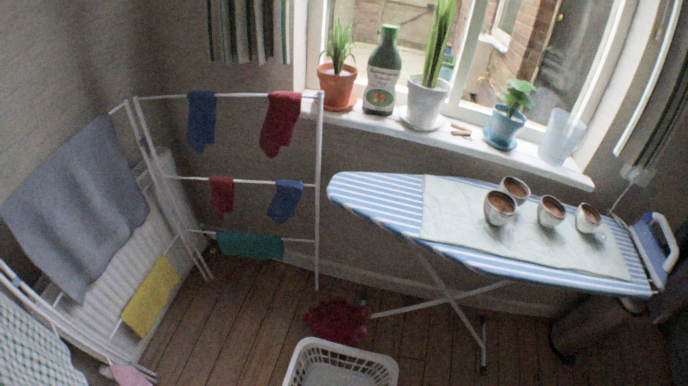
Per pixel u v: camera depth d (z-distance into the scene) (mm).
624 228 699
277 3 546
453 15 604
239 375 1028
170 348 1045
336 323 1139
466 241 610
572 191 796
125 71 714
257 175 1114
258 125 945
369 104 797
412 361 1157
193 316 1190
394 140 863
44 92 430
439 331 1275
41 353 259
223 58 643
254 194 1198
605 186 738
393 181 746
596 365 1057
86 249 560
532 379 1060
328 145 935
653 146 487
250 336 1172
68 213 496
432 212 669
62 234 469
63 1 374
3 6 192
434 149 848
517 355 1167
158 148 944
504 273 556
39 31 341
